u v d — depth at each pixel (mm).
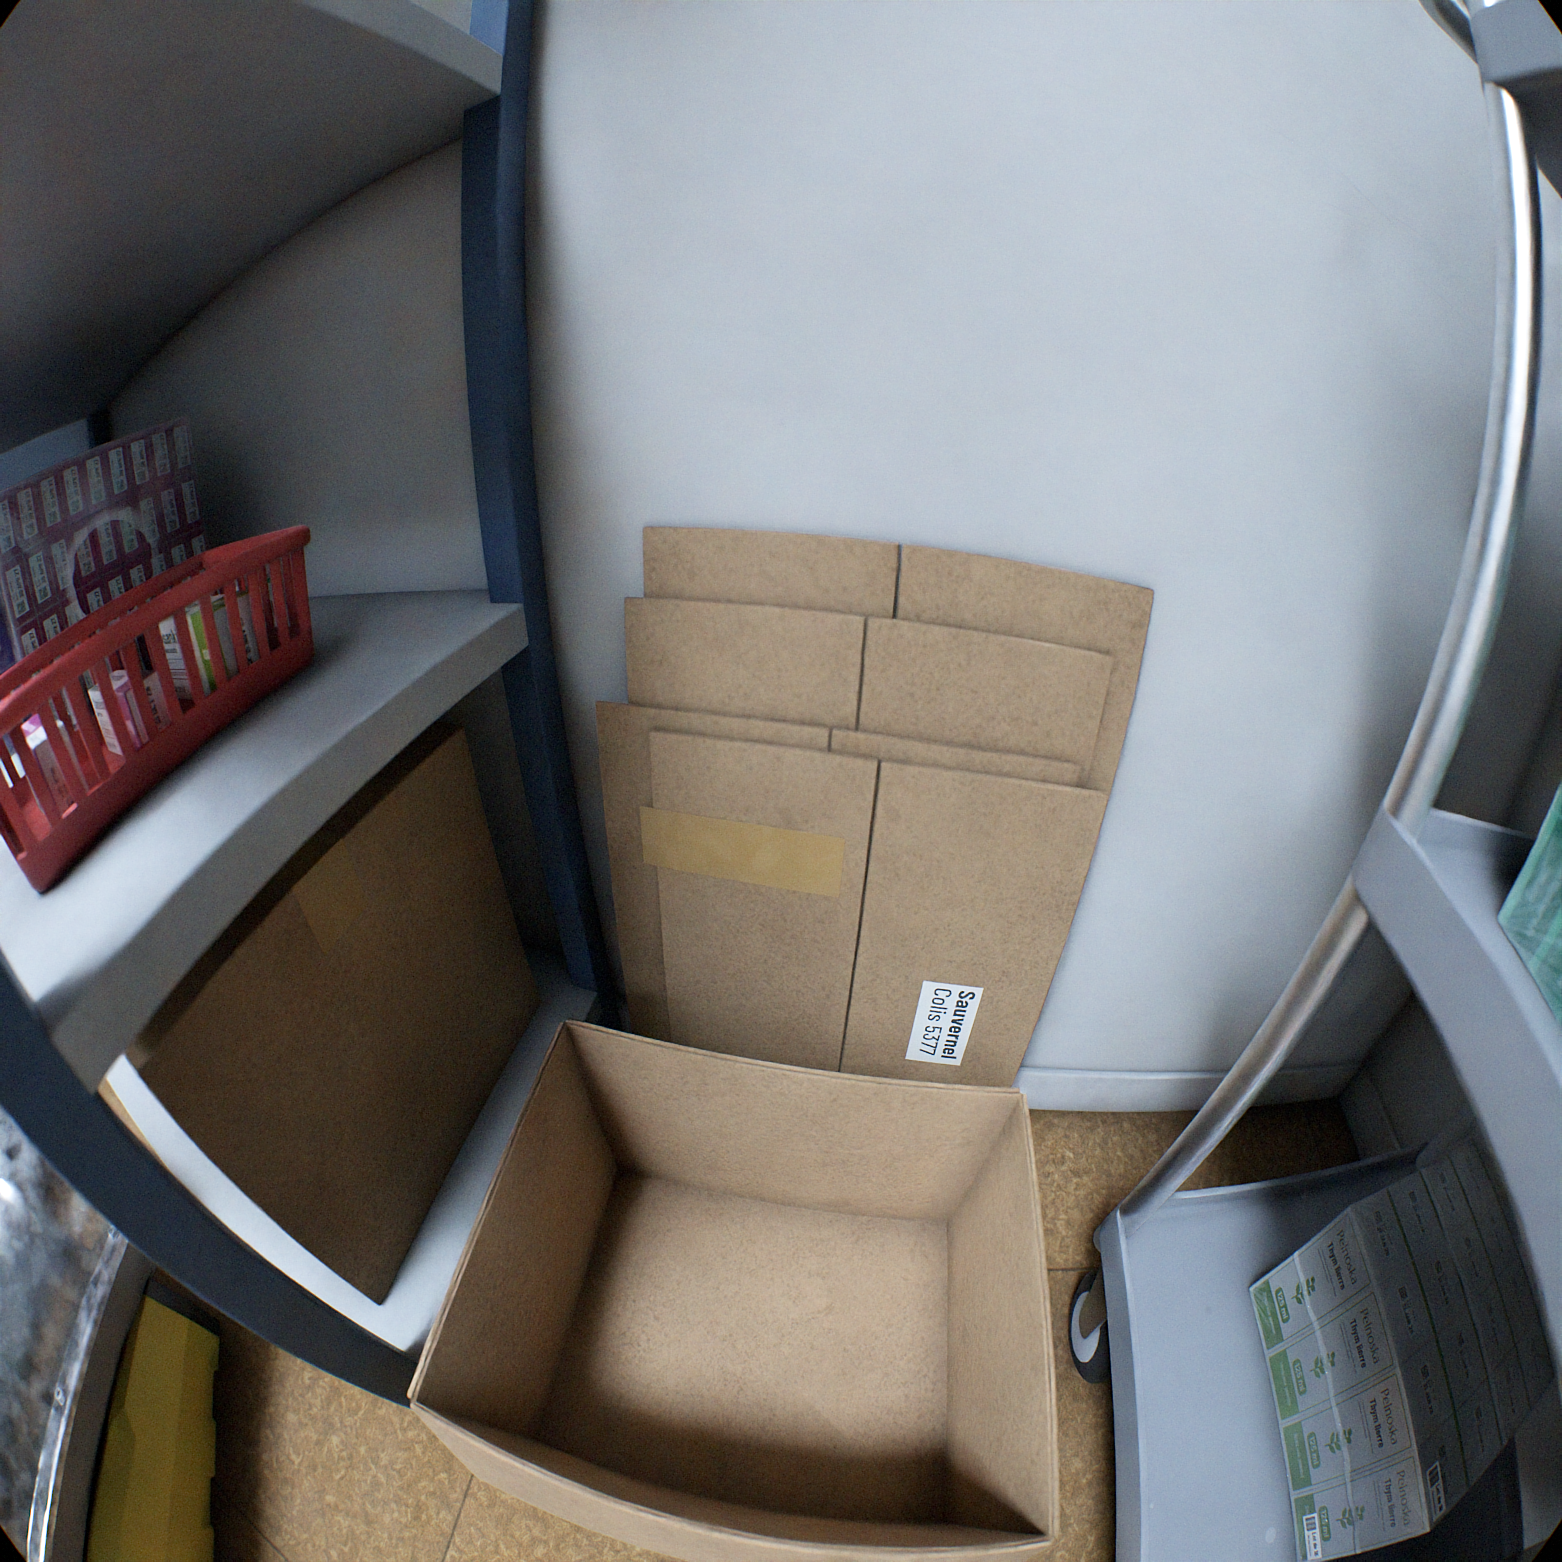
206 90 80
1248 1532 131
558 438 370
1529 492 171
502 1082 494
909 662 380
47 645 165
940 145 239
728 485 368
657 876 481
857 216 272
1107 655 351
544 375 349
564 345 337
